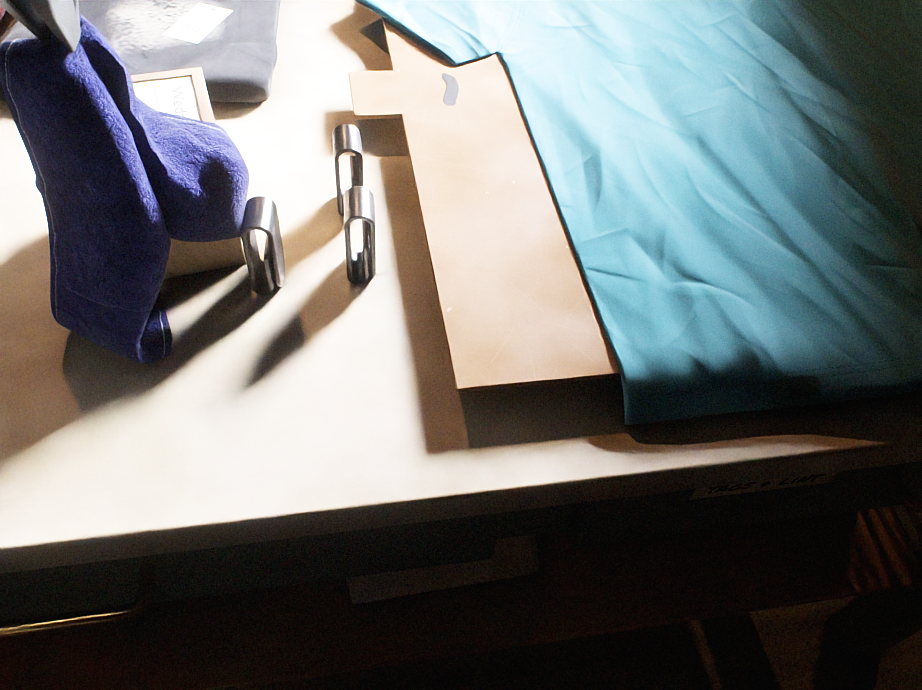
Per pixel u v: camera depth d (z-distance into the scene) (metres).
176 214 0.468
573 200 0.600
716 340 0.512
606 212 0.592
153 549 0.448
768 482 0.582
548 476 0.472
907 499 0.592
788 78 0.736
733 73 0.735
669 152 0.647
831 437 0.504
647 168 0.631
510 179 0.617
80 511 0.438
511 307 0.528
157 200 0.465
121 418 0.479
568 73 0.716
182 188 0.460
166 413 0.483
